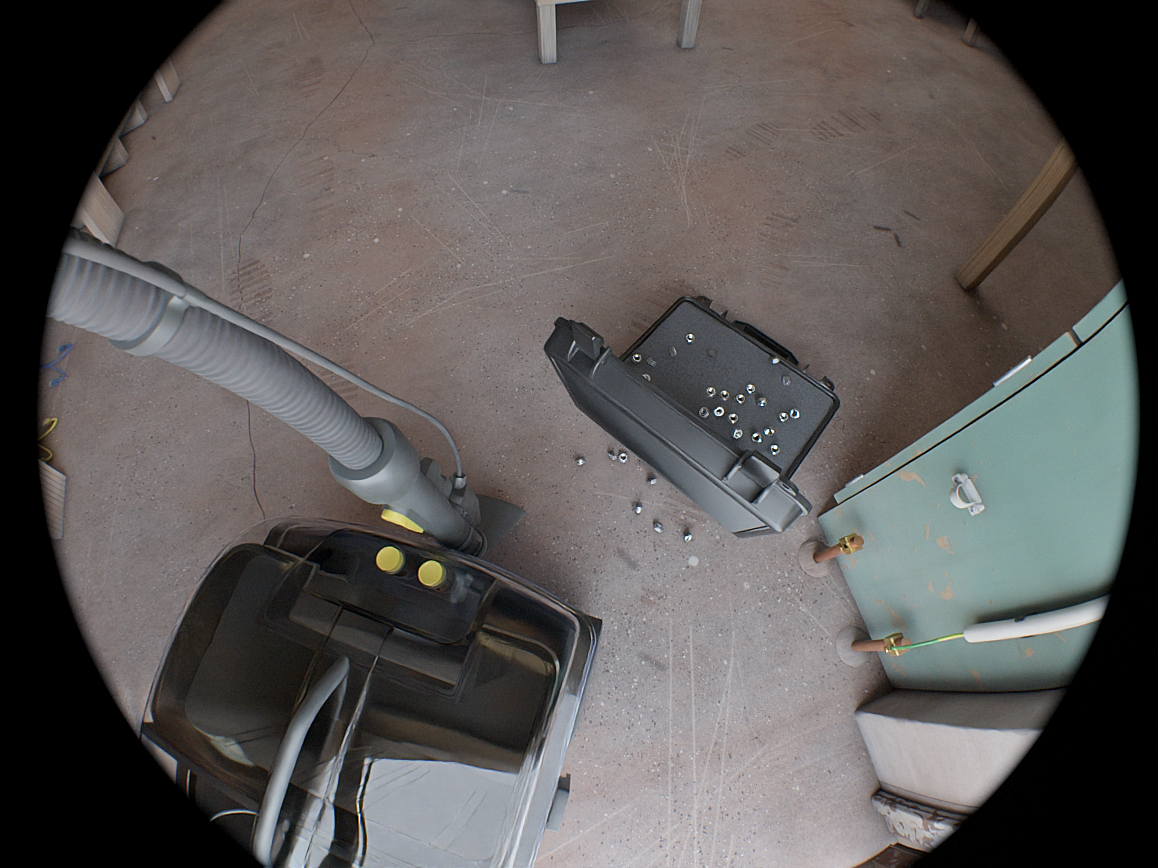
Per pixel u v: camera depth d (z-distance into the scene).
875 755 0.639
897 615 0.656
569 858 0.597
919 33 1.737
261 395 0.225
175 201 1.165
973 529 0.495
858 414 0.911
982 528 0.482
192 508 0.801
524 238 1.095
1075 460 0.361
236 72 1.480
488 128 1.281
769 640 0.732
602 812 0.625
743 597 0.761
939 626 0.573
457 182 1.178
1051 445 0.384
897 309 1.031
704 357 0.831
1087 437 0.345
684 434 0.484
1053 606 0.401
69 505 0.788
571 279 1.043
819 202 1.177
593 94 1.364
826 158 1.263
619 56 1.474
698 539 0.801
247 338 0.203
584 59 1.460
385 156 1.227
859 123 1.353
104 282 0.134
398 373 0.932
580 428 0.887
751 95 1.391
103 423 0.869
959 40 1.774
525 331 0.981
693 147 1.259
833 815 0.618
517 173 1.195
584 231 1.108
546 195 1.159
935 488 0.541
